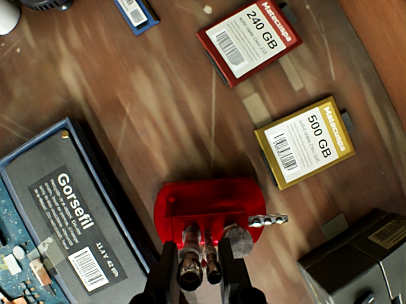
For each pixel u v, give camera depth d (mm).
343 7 238
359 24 231
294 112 234
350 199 244
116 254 216
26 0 195
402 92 223
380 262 172
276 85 239
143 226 236
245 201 220
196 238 155
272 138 233
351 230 234
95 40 232
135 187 236
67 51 231
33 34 230
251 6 230
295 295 243
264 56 231
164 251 122
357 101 243
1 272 217
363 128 243
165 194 217
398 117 245
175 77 236
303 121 234
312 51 240
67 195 213
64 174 213
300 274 243
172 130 236
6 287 217
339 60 242
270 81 239
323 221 243
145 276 217
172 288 106
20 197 212
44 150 212
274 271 242
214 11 236
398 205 246
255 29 231
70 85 232
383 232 201
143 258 215
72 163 213
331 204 243
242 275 112
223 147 238
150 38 234
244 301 92
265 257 241
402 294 173
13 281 217
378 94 244
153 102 235
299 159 234
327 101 235
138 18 230
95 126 234
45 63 231
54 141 212
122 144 235
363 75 243
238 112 238
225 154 238
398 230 191
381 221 218
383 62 228
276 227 241
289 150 233
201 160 238
